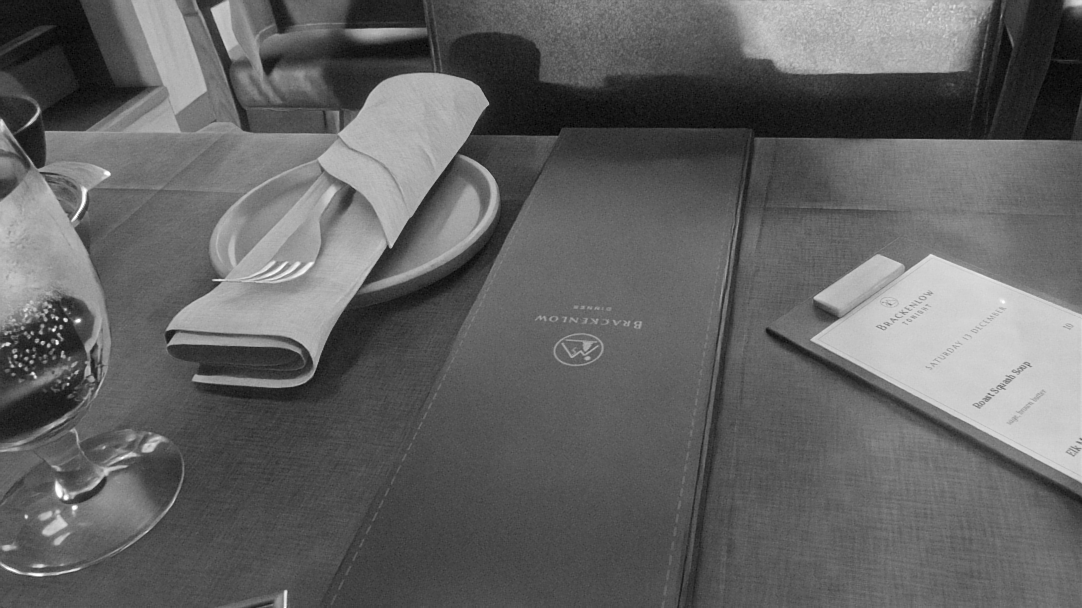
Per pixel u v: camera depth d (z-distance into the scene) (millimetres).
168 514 364
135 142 680
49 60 2426
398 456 357
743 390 384
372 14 1491
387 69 1557
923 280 424
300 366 405
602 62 732
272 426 400
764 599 301
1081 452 330
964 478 332
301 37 1690
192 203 586
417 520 329
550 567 306
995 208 474
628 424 357
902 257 442
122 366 450
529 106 771
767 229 483
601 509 324
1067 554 301
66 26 2422
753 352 403
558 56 741
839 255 456
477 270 483
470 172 543
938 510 322
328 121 2154
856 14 656
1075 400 351
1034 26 1426
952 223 467
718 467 350
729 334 415
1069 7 1411
